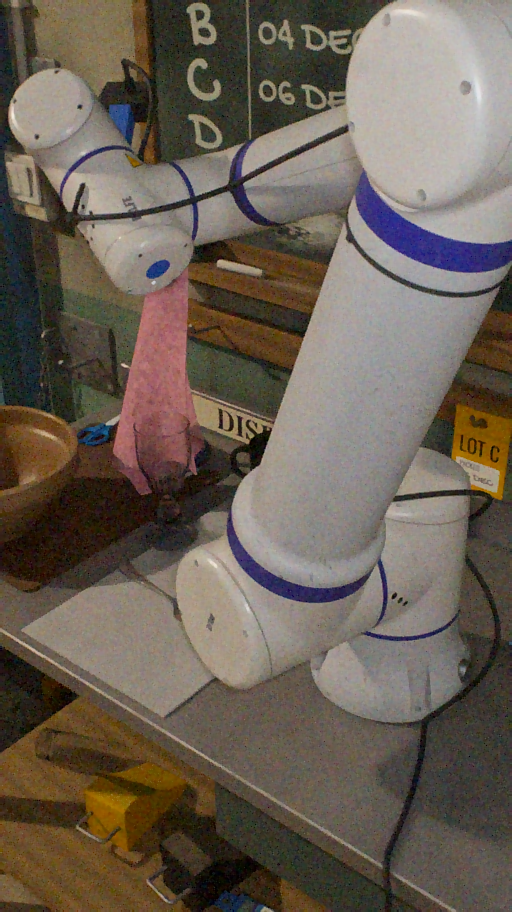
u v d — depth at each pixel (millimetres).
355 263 808
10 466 1729
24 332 2225
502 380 1525
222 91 1618
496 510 1582
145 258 1162
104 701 1339
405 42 680
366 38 707
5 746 2477
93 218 1168
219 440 1898
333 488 953
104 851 1857
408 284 783
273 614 1081
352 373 860
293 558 1031
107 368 2081
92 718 2140
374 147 732
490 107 652
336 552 1024
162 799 1910
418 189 710
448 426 1617
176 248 1177
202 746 1255
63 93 1183
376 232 778
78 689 1370
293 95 1538
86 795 1855
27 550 1600
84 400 2182
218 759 1237
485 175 685
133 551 1603
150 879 1742
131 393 1626
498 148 671
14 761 2041
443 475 1226
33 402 2303
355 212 799
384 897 1177
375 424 890
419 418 899
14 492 1503
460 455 1549
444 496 1186
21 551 1598
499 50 654
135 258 1154
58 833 1892
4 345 2150
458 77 653
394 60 693
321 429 915
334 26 1452
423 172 701
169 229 1161
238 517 1060
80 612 1471
